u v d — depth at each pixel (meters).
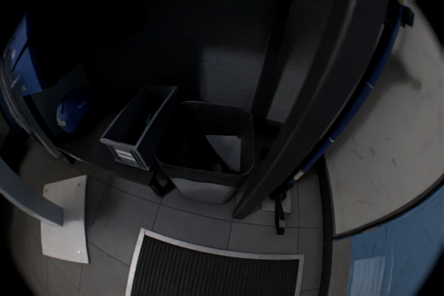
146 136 0.389
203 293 0.376
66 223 0.391
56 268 0.218
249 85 0.654
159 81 0.698
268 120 0.797
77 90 0.424
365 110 0.391
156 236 0.485
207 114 0.500
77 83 0.578
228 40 0.501
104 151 0.473
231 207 0.598
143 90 0.517
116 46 0.525
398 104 0.223
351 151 0.463
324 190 0.635
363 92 0.204
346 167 0.479
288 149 0.195
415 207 0.119
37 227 0.284
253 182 0.344
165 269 0.416
